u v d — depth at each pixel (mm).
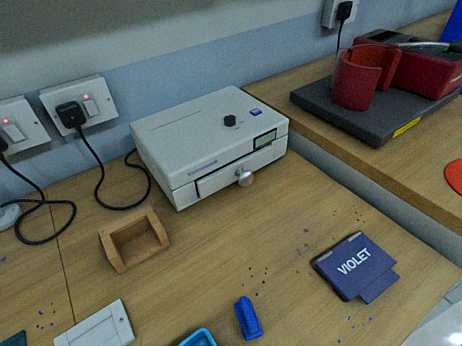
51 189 570
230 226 474
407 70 575
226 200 518
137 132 523
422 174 456
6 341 356
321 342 337
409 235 439
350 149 515
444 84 531
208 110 567
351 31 871
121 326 356
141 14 499
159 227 422
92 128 568
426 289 376
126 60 530
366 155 500
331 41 843
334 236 446
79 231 486
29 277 426
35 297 402
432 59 530
